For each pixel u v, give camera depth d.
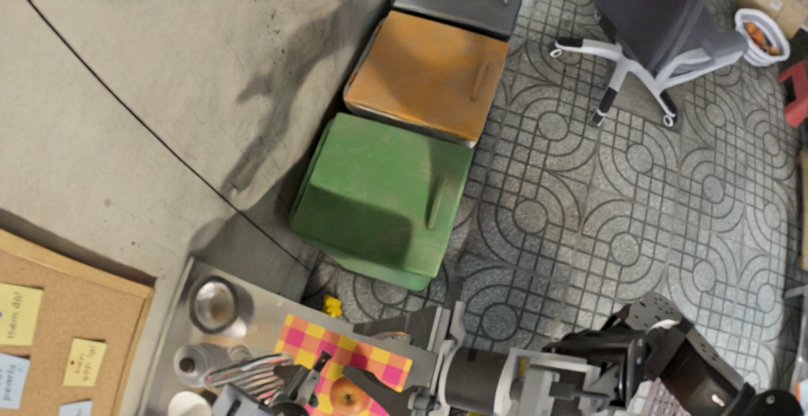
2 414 0.320
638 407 1.432
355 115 1.269
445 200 1.076
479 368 0.359
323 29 1.035
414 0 1.272
